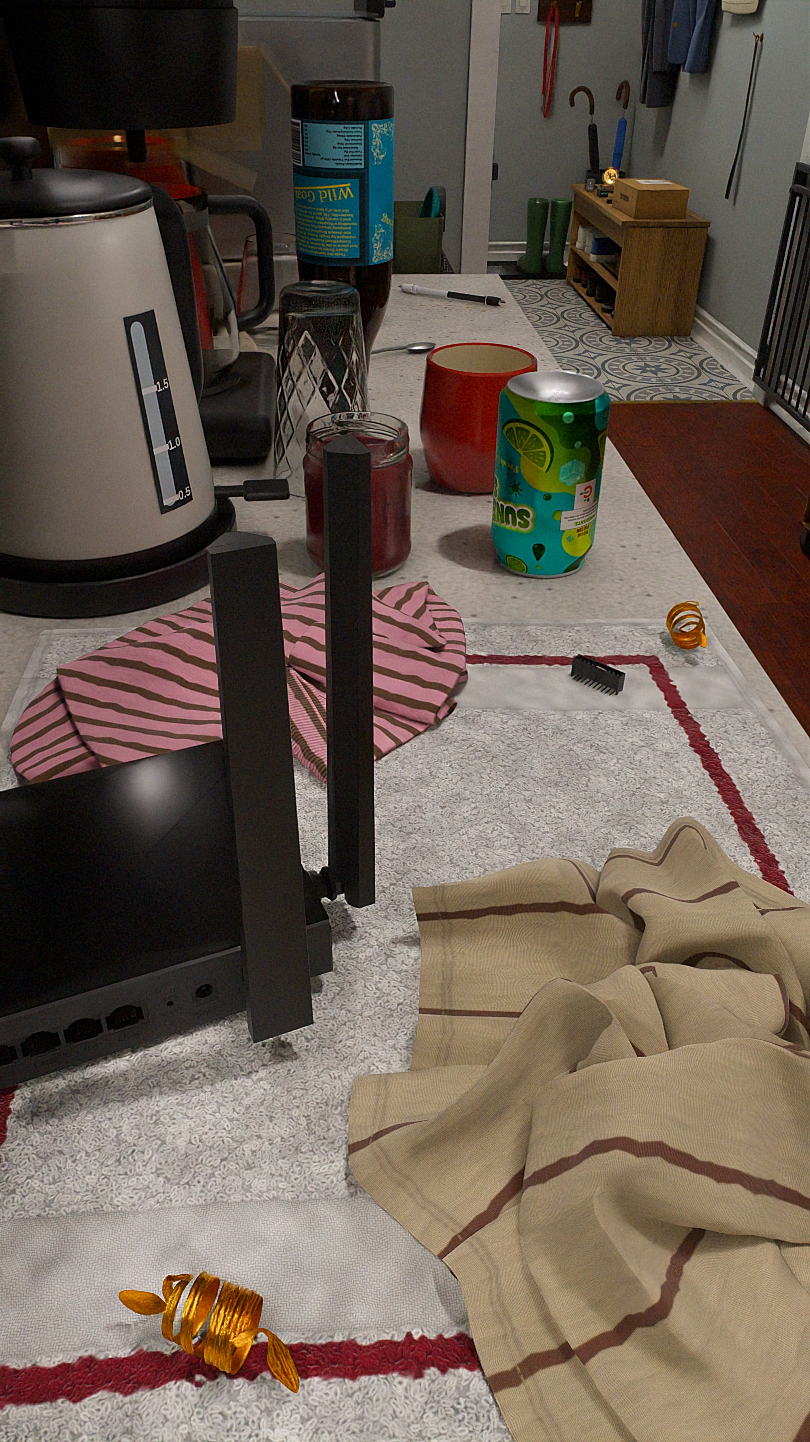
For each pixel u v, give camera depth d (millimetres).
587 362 4132
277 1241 304
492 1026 355
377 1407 269
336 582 318
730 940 363
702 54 4177
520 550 650
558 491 622
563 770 491
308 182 719
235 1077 350
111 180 552
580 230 4985
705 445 3389
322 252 740
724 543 2784
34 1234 305
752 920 362
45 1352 278
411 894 423
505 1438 263
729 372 4053
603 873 415
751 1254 294
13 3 664
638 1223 297
